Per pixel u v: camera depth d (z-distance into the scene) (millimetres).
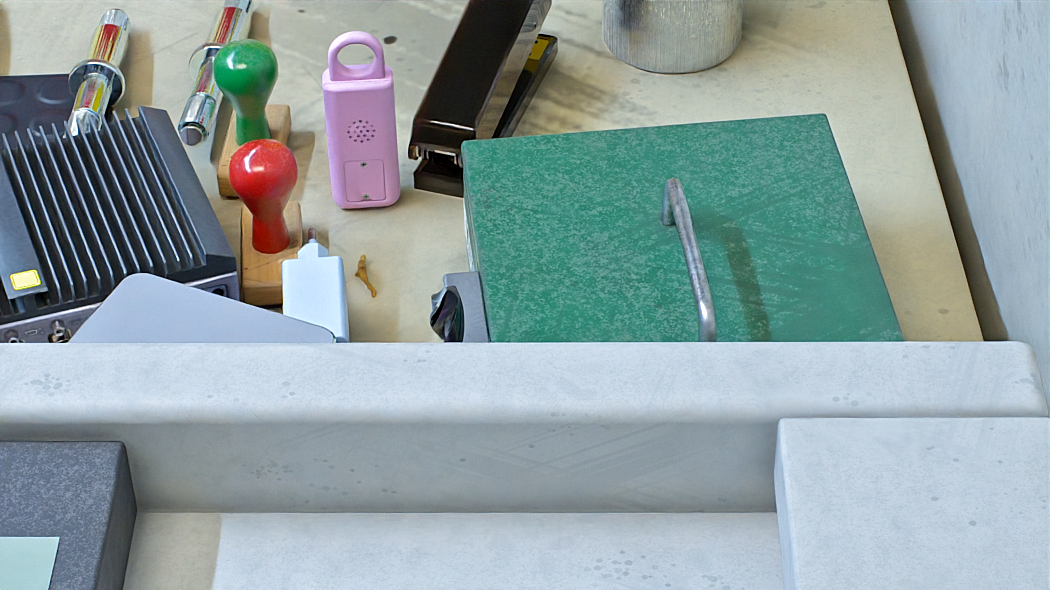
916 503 684
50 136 1161
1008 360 728
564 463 729
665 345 736
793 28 1231
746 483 734
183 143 1162
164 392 722
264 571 725
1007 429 707
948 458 698
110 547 698
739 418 716
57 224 1035
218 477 735
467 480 734
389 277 1082
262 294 1057
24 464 716
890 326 958
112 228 1032
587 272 987
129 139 1083
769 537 733
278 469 732
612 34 1205
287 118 1151
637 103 1182
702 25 1183
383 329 1054
